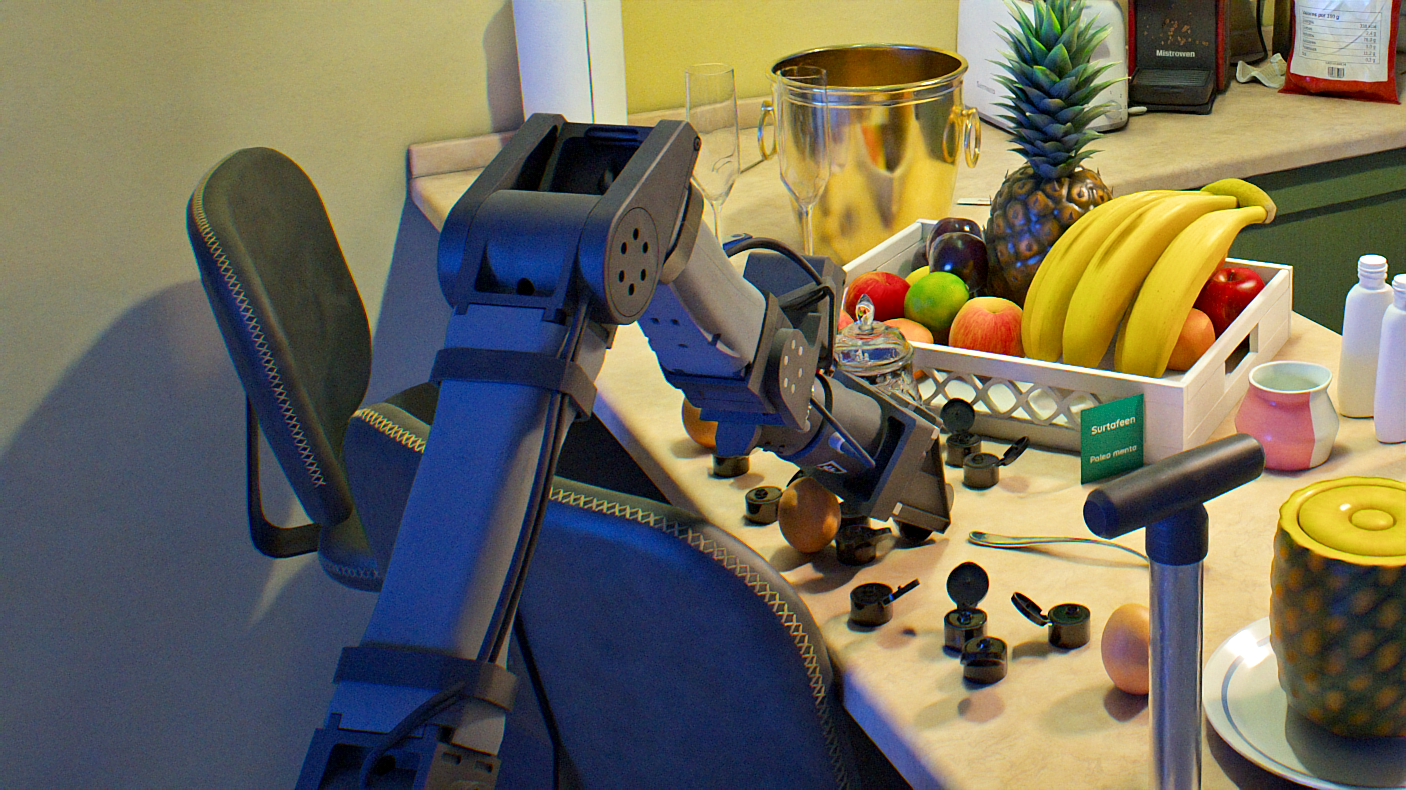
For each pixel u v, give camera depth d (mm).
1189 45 2559
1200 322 1584
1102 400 1525
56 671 2082
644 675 1149
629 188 883
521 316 844
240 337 1609
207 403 2113
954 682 1126
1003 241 1612
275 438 1650
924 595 1228
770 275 1196
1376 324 1491
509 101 2235
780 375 1096
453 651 780
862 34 2482
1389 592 1006
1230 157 2280
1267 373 1456
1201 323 1584
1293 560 1032
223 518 2149
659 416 1509
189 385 2099
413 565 800
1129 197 1547
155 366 2075
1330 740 1055
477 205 877
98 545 2080
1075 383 1430
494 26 2207
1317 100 2554
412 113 2174
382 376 2217
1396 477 1403
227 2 2040
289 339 1833
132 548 2100
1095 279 1468
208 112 2052
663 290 986
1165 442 1413
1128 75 2579
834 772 1160
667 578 1108
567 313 849
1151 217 1498
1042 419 1452
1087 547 1293
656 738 1174
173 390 2090
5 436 2005
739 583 1105
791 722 1135
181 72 2029
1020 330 1560
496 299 850
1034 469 1414
